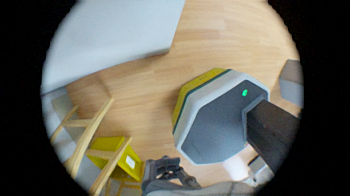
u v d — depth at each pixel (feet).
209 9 1.240
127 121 1.868
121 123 1.877
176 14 0.258
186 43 1.453
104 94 1.623
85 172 1.249
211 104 0.907
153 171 0.299
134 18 0.232
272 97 2.078
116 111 1.768
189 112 0.962
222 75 1.116
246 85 0.873
